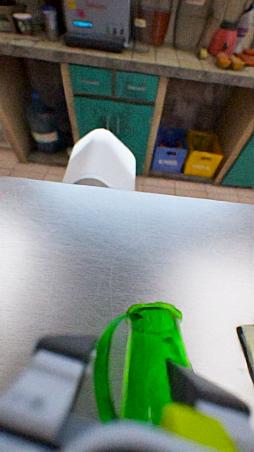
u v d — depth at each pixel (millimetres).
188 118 1863
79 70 1133
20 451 51
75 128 1461
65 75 1177
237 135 1489
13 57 1446
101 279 298
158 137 1922
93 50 1092
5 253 309
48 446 56
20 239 327
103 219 369
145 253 332
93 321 262
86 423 65
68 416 65
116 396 218
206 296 297
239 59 1114
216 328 270
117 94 1225
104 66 1098
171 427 58
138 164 1675
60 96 1784
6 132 1534
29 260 306
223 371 241
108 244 337
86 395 216
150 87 1178
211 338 262
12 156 1843
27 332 247
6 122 1462
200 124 1903
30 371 76
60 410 62
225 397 83
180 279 310
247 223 397
